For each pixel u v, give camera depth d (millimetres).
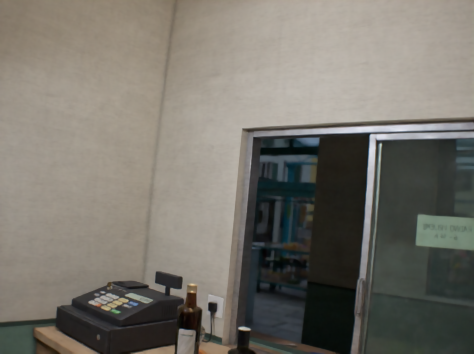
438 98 1315
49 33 1659
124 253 1983
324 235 3611
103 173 1889
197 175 1929
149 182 2095
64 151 1737
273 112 1714
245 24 1866
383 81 1440
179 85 2080
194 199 1922
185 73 2065
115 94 1928
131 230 2014
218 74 1927
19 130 1580
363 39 1504
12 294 1557
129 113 1992
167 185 2042
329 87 1570
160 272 1759
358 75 1502
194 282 1862
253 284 6068
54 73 1687
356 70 1509
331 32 1591
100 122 1871
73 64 1754
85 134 1813
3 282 1530
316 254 3634
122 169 1969
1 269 1526
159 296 1694
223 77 1906
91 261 1843
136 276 2037
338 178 3597
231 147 1827
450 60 1300
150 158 2097
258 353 1655
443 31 1322
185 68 2070
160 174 2083
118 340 1452
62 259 1733
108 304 1599
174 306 1675
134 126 2017
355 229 3445
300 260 8887
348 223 3490
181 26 2132
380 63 1454
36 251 1642
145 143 2071
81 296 1700
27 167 1610
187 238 1920
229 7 1940
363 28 1509
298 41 1680
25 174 1604
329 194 3631
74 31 1748
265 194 9581
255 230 12409
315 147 3941
